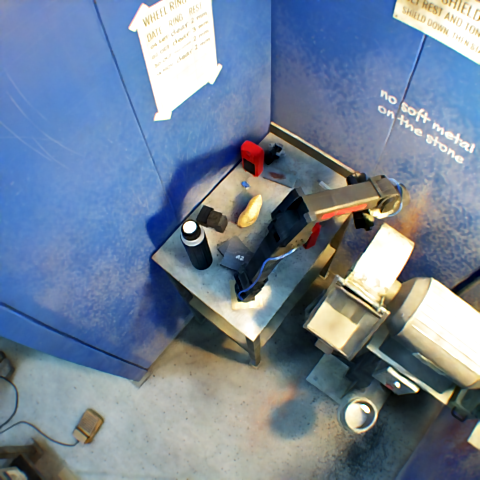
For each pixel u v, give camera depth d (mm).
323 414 1785
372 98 989
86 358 1251
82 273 985
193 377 1896
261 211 1292
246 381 1877
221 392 1859
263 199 1310
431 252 1326
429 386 987
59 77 579
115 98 727
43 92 569
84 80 631
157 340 1787
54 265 864
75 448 1740
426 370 973
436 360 860
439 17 650
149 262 1278
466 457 1161
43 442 1748
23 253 749
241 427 1780
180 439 1763
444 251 1263
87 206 854
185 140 1035
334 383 1833
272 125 1385
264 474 1673
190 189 1224
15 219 679
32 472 1519
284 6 921
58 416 1813
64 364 1937
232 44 927
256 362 1755
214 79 962
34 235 751
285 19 960
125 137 827
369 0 740
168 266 1226
